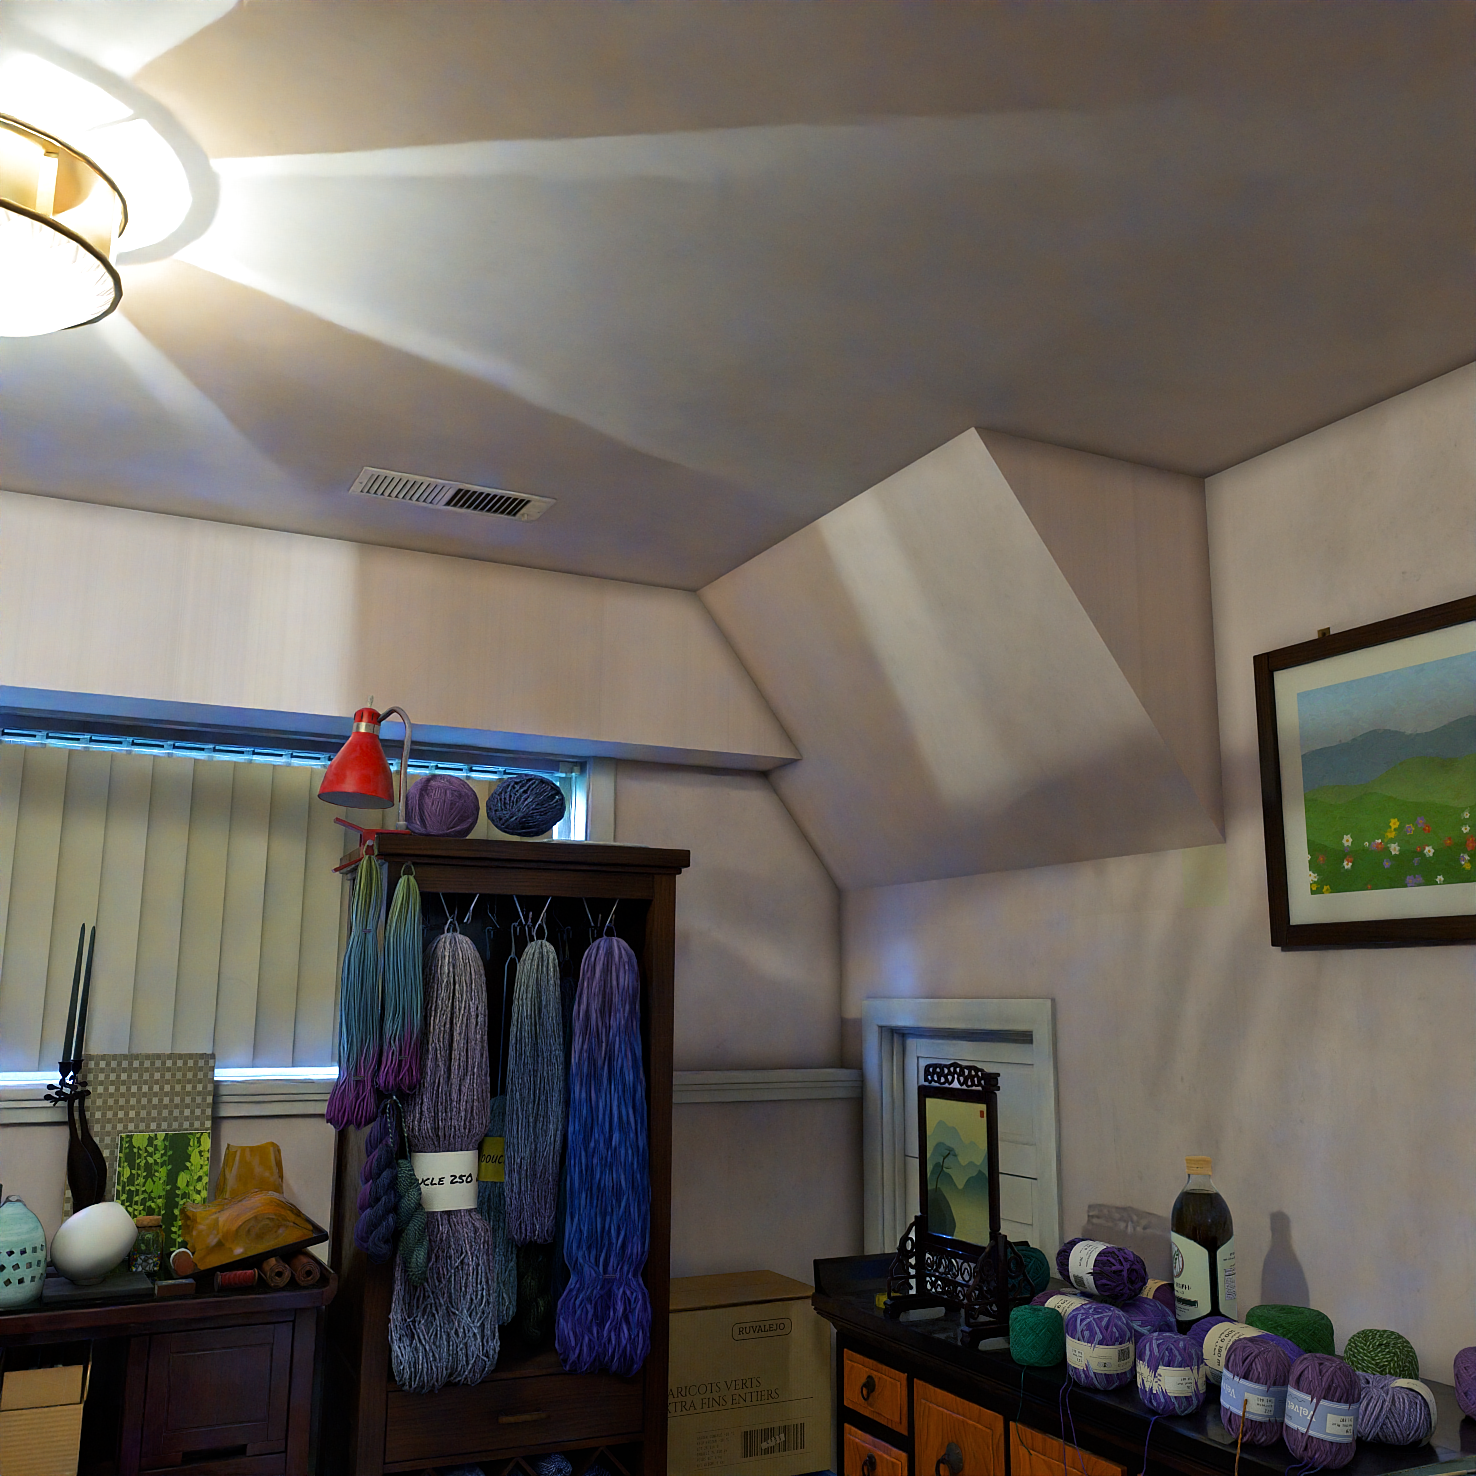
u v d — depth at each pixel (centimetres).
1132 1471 174.8
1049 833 263.0
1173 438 223.8
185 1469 207.1
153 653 256.7
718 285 176.6
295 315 185.0
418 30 130.4
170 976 271.2
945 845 291.7
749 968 322.9
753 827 329.4
